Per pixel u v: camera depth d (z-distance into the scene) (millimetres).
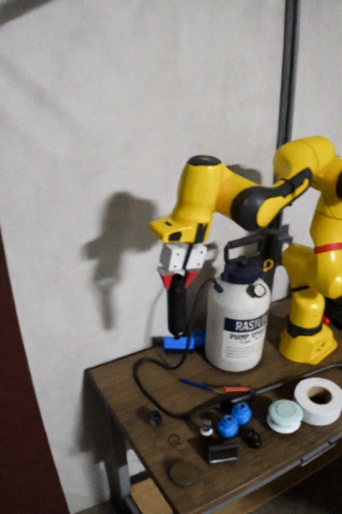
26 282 1253
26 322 1311
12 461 818
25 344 1344
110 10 1023
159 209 1371
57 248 1257
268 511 1888
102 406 1636
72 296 1355
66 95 1074
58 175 1164
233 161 1429
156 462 1154
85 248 1305
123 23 1056
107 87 1119
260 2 1209
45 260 1254
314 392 1339
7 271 594
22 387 723
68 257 1288
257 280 1350
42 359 1401
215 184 917
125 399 1361
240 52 1260
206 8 1141
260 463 1144
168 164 1317
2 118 1020
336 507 1874
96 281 1375
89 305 1402
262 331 1410
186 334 1682
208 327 1451
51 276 1286
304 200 1680
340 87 1519
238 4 1180
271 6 1233
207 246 1535
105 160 1211
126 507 1855
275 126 1451
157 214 1376
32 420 780
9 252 1188
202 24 1160
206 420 1198
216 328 1403
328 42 1400
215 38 1199
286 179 972
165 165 1313
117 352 1550
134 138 1225
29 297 1279
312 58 1398
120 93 1144
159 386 1412
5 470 823
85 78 1080
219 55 1230
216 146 1370
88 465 1761
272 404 1252
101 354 1517
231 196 936
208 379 1438
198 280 1585
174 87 1212
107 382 1425
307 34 1344
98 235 1308
